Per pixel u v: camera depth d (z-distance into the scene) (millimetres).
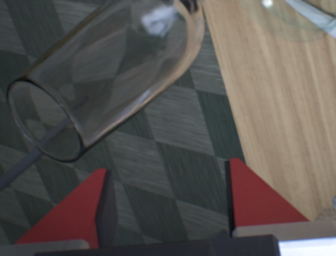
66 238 232
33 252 219
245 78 644
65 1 2296
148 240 2781
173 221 2615
